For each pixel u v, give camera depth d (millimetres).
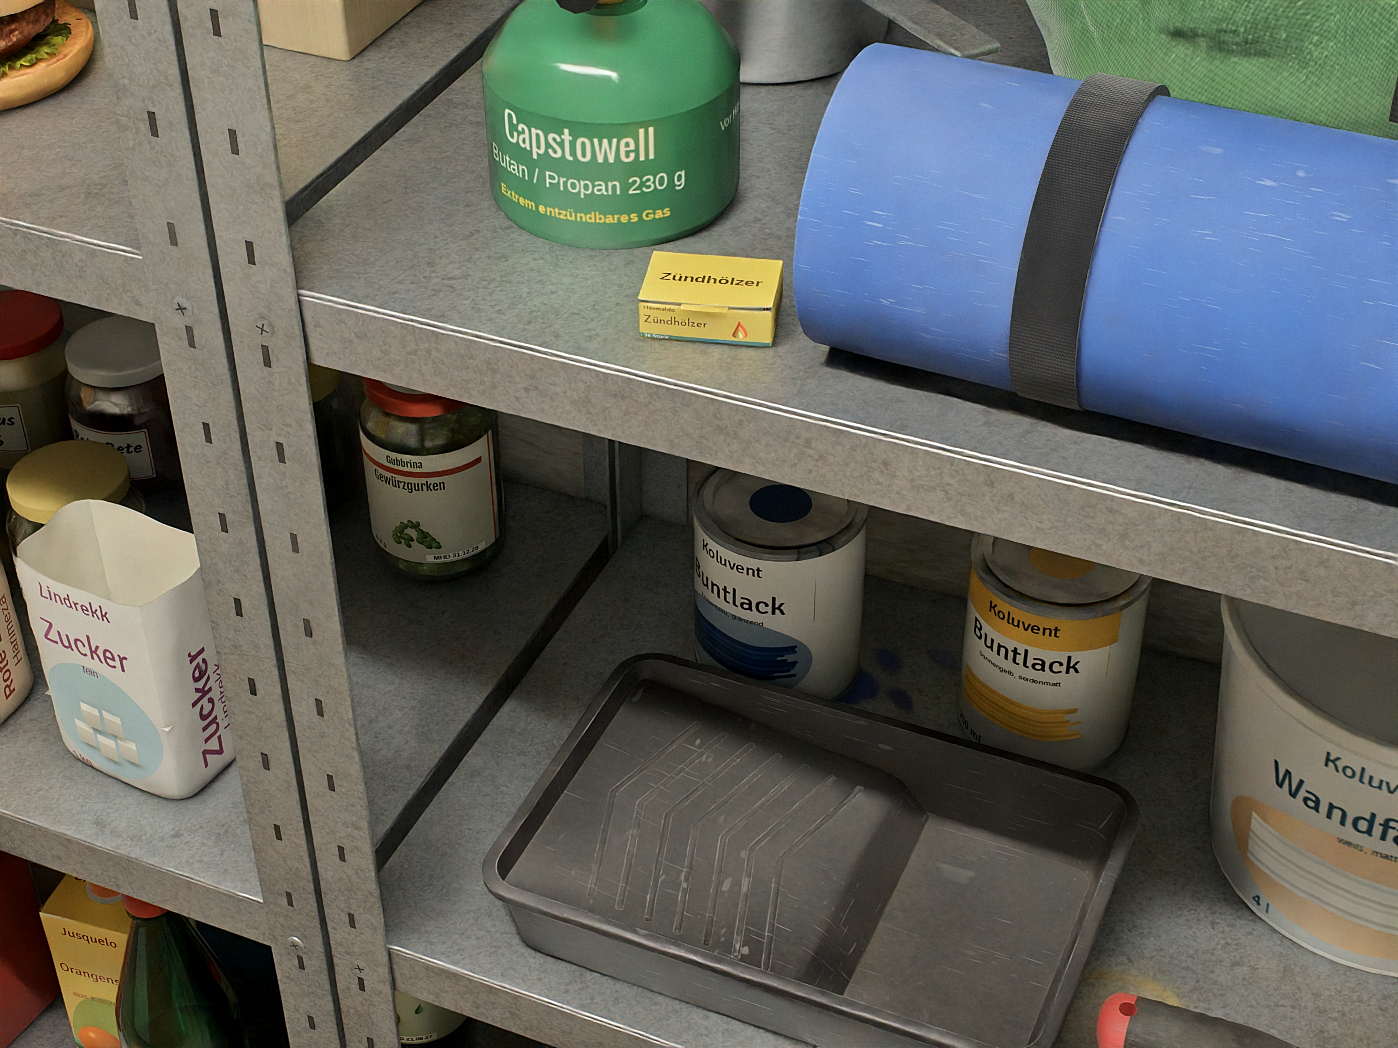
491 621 1338
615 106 870
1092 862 1166
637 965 1094
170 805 1216
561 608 1362
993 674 1202
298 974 1179
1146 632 1322
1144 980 1113
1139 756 1242
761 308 843
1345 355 717
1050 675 1182
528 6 903
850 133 773
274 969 1598
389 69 1043
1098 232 740
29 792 1224
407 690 1289
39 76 1006
